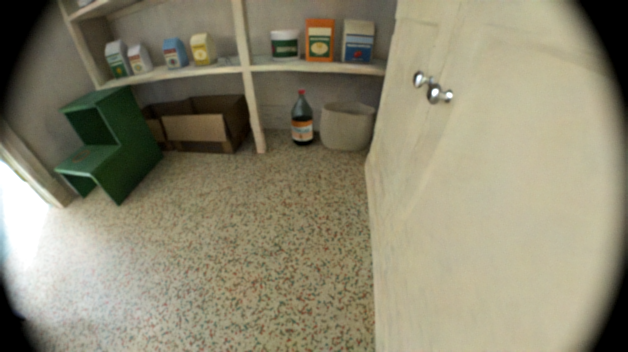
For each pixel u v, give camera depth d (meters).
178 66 0.838
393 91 0.571
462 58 0.218
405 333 0.325
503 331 0.129
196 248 0.650
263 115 1.196
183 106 1.067
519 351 0.107
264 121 1.225
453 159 0.256
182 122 0.919
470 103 0.216
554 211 0.105
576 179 0.089
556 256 0.098
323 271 0.607
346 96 1.071
